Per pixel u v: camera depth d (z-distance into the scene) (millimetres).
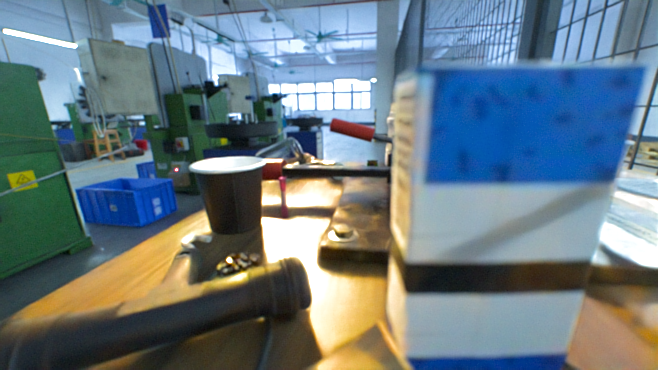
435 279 72
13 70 1448
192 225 237
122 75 2311
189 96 2819
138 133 8679
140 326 99
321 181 381
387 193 280
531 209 66
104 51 2181
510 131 61
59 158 1651
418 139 62
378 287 148
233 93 4135
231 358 107
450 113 60
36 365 87
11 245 1446
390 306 93
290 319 126
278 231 221
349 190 293
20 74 1477
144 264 176
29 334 90
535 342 78
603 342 111
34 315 132
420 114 60
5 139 1424
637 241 170
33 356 87
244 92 4356
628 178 366
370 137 312
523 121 61
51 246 1635
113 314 99
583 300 135
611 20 6365
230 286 114
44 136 1591
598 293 140
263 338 116
